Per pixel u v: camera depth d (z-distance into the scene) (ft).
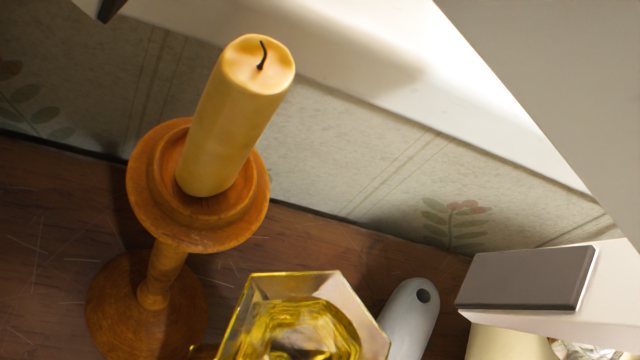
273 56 0.332
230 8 0.436
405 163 0.950
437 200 1.086
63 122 0.687
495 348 0.902
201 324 0.787
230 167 0.392
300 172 0.939
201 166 0.383
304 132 0.831
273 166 0.910
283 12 0.457
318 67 0.533
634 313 0.309
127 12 0.408
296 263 0.942
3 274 0.588
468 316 0.402
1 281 0.584
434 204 1.100
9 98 0.600
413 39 0.554
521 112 0.656
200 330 0.785
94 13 0.197
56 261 0.650
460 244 1.291
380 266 1.066
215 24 0.450
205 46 0.619
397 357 0.908
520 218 1.187
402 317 0.940
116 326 0.677
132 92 0.667
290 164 0.911
